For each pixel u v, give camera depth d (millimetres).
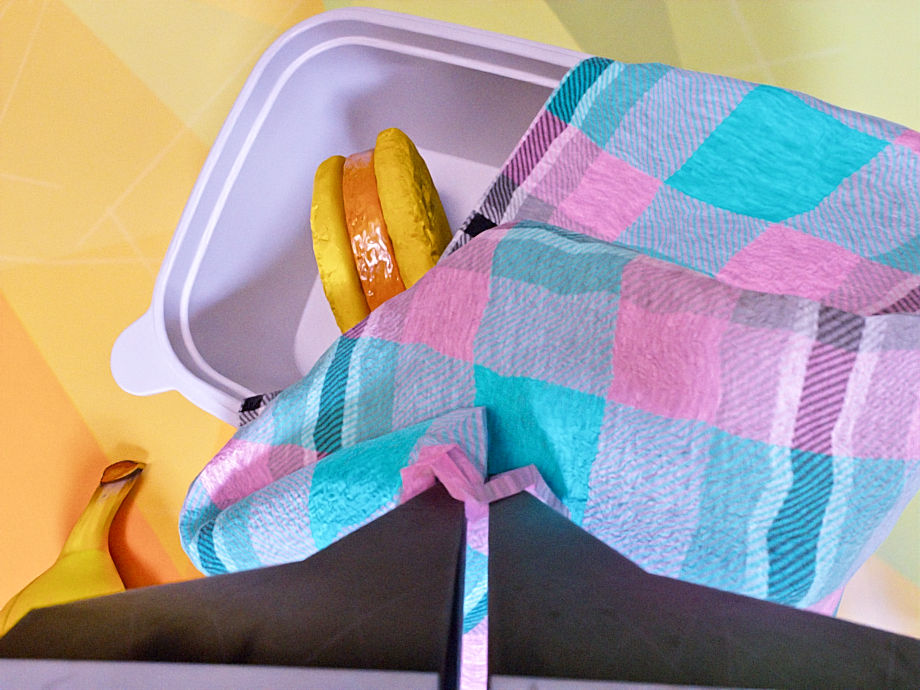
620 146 137
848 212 118
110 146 263
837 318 87
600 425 106
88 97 269
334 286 152
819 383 89
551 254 111
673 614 52
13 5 287
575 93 137
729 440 94
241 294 194
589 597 56
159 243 250
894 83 199
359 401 127
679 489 98
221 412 161
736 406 93
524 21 231
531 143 142
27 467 245
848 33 205
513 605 54
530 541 70
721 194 130
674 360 96
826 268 109
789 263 112
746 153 127
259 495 125
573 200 142
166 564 226
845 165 120
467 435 99
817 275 108
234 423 160
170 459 233
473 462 94
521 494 91
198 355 168
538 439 115
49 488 241
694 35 216
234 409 155
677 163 132
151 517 230
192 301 174
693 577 97
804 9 209
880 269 107
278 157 188
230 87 255
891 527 104
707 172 130
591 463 107
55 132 270
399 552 66
